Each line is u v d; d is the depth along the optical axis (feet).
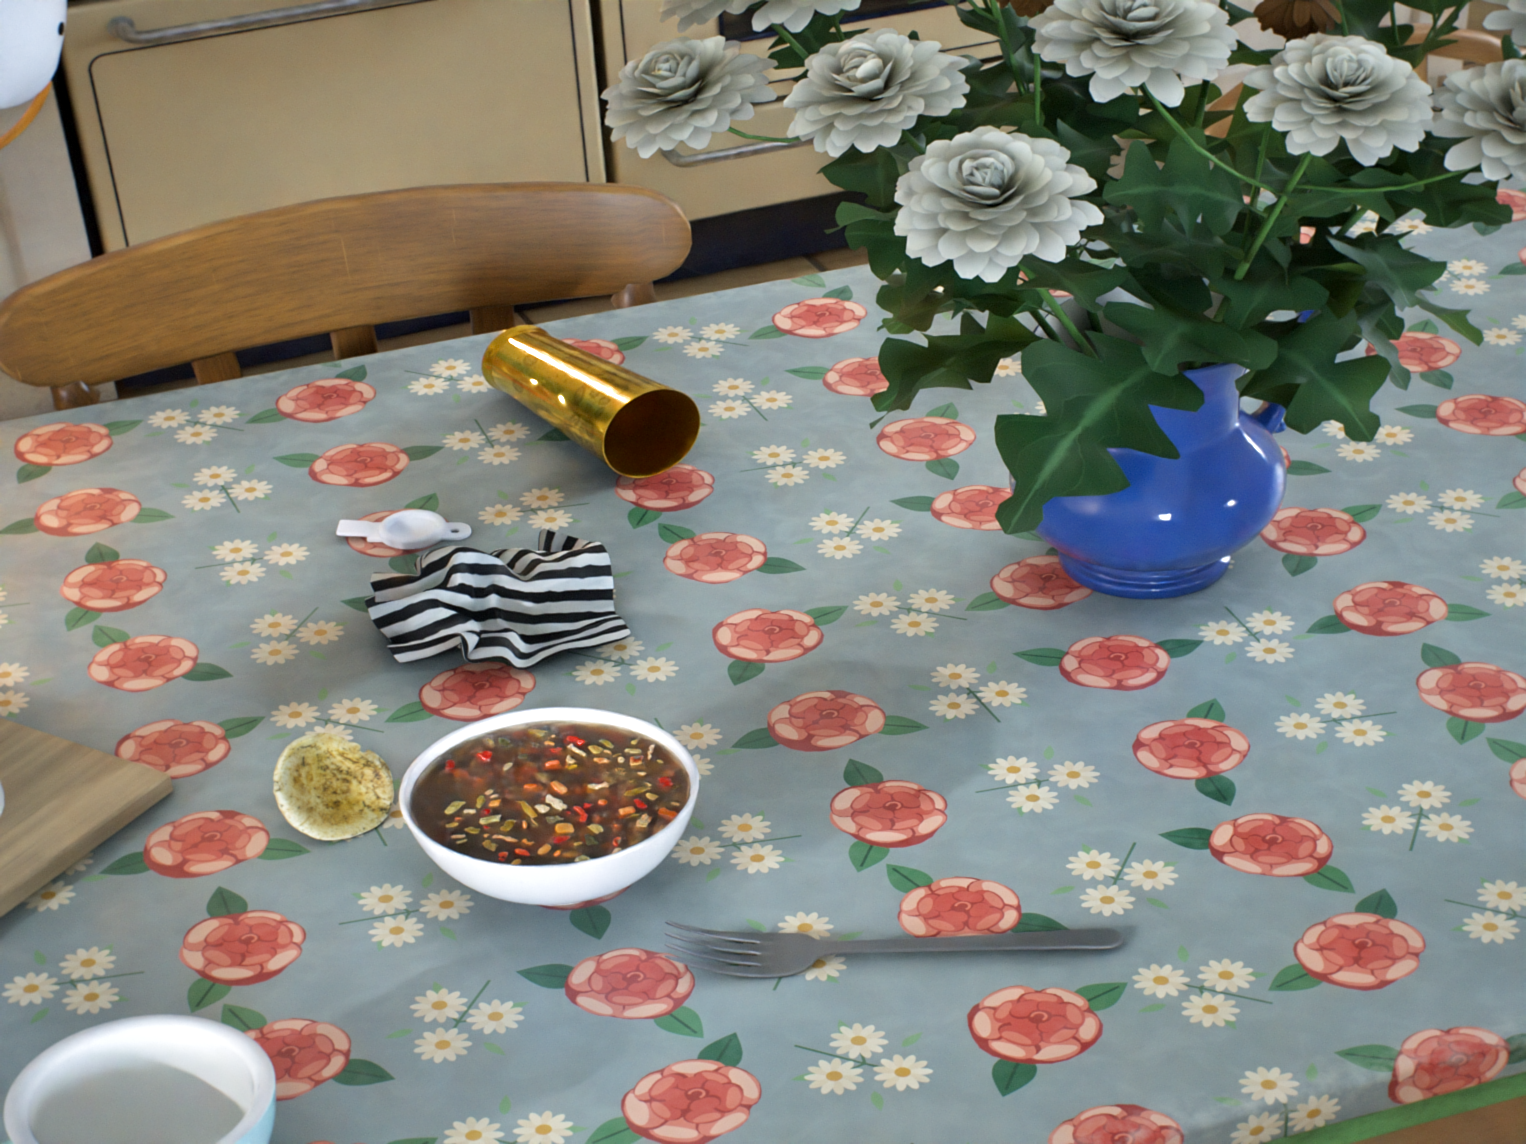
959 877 4.989
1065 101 5.579
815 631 5.624
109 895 5.016
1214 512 5.469
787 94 11.333
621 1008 4.736
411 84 10.642
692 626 5.651
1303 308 4.985
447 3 10.507
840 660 5.540
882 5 11.289
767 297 6.777
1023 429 5.155
